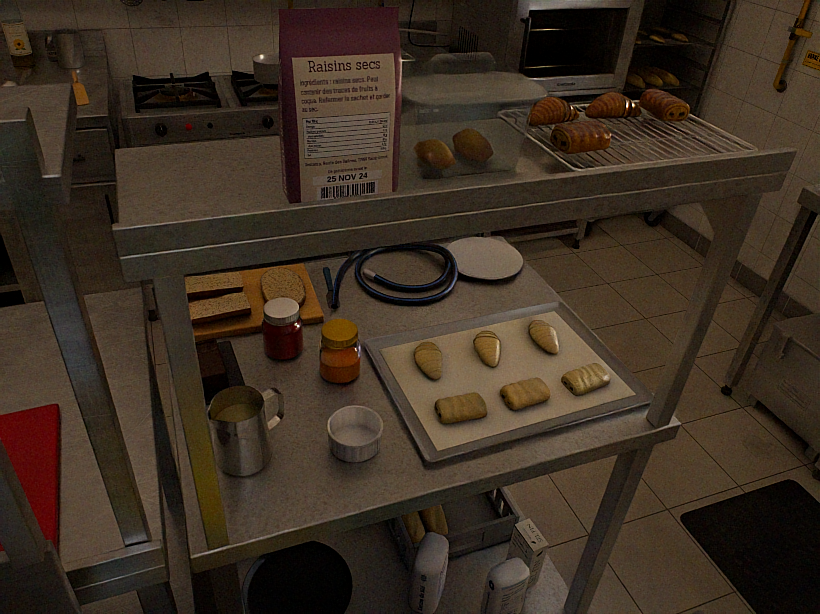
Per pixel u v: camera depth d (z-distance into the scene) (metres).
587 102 2.943
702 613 1.144
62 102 0.709
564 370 1.249
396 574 1.609
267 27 2.945
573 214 0.783
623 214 3.530
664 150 0.913
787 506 2.139
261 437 0.989
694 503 2.137
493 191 0.722
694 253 3.494
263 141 0.858
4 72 2.508
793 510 2.127
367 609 1.532
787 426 2.455
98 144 2.253
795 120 2.849
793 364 2.301
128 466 0.792
